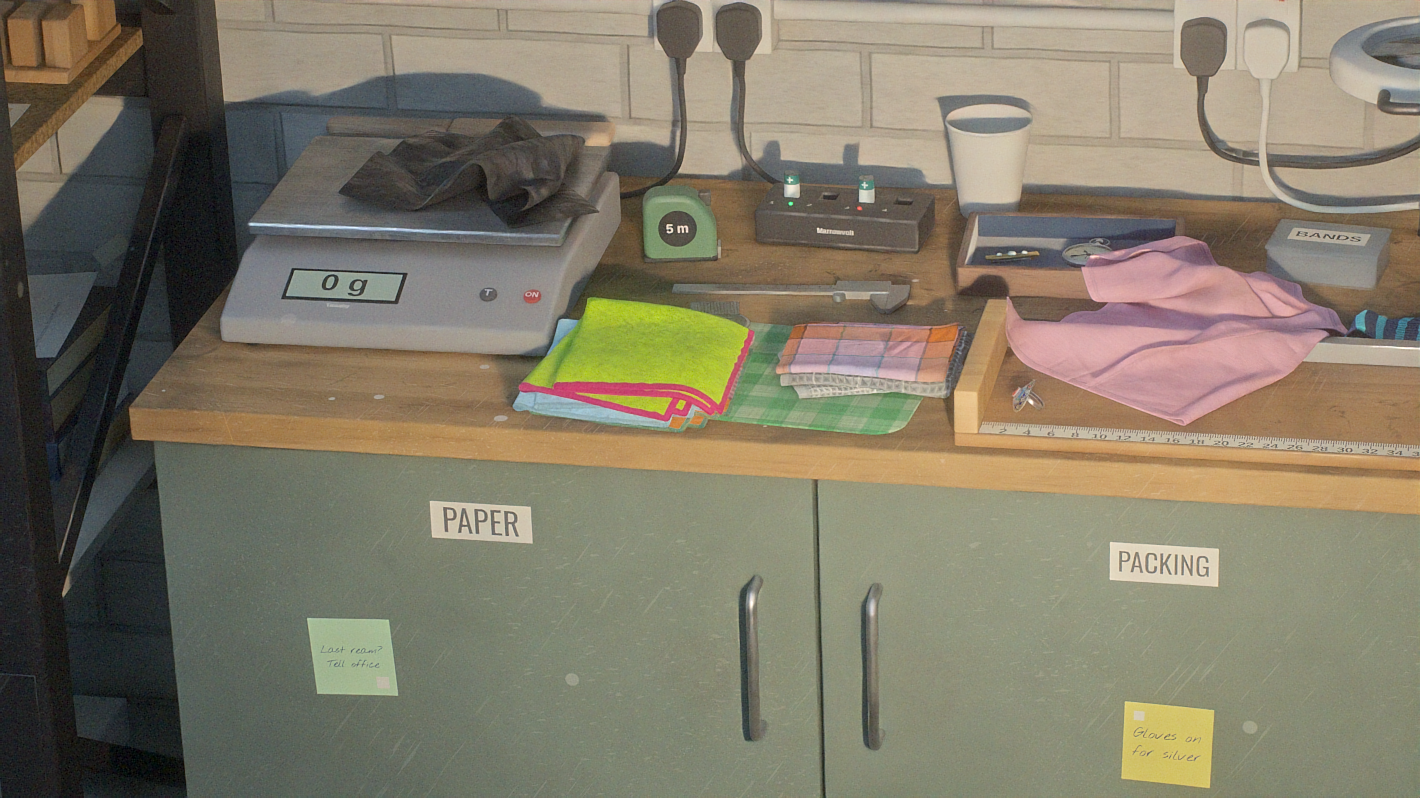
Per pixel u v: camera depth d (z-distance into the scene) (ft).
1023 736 11.405
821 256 12.353
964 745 11.457
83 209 13.623
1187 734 11.289
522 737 11.751
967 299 12.003
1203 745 11.293
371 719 11.833
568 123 12.895
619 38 12.968
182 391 11.584
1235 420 11.059
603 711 11.658
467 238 11.867
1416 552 10.926
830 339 11.536
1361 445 10.882
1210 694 11.229
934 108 12.841
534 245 11.970
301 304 11.809
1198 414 11.061
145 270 12.754
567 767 11.760
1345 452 10.845
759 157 13.034
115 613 14.249
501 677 11.683
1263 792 11.319
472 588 11.582
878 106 12.878
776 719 11.550
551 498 11.410
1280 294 11.678
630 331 11.558
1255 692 11.198
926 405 11.317
